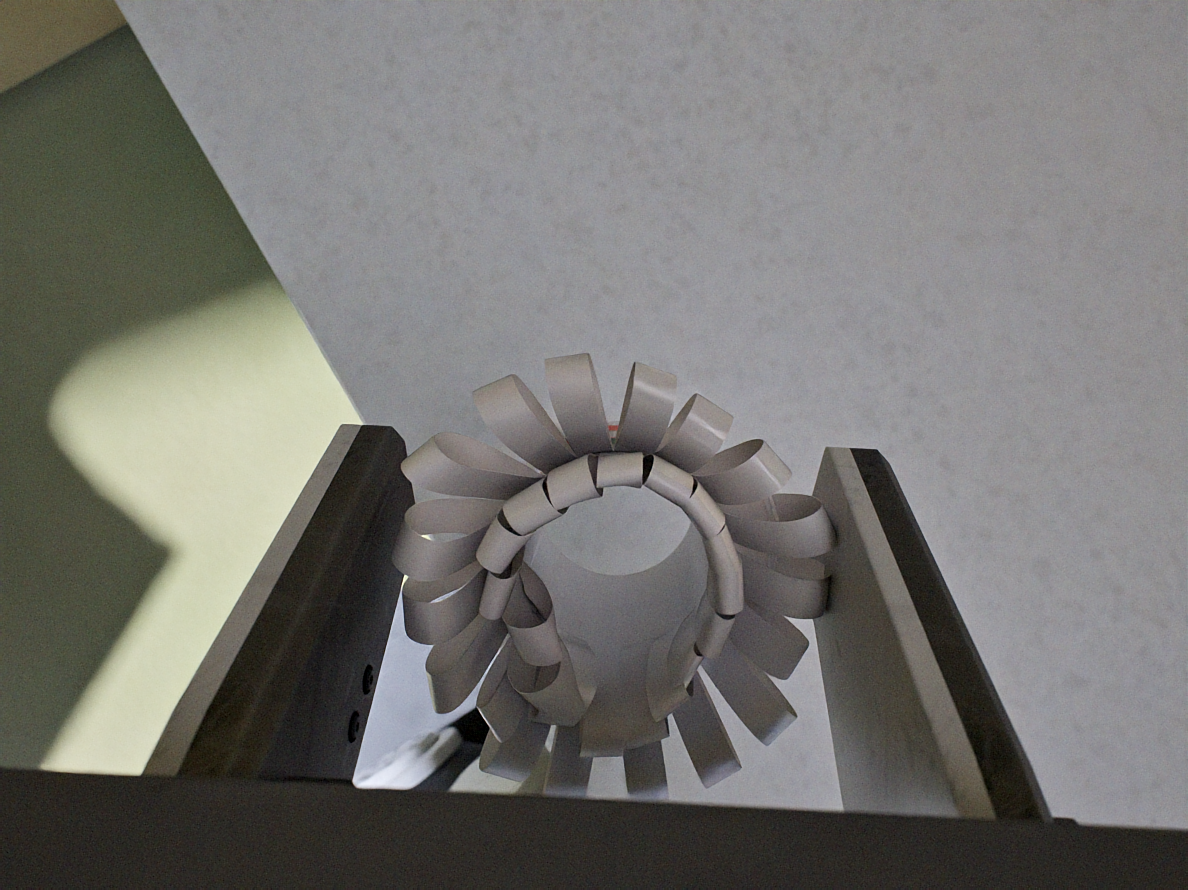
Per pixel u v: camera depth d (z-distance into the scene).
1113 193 0.269
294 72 0.276
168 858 0.052
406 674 0.806
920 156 0.271
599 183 0.271
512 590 0.105
